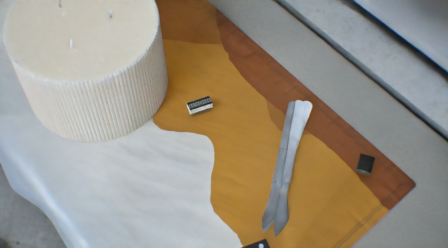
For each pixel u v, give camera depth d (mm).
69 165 602
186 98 647
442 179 603
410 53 679
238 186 593
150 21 572
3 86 651
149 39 560
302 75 668
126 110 590
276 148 617
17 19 571
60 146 614
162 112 637
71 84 533
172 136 622
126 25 571
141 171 600
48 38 561
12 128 622
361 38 690
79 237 563
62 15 576
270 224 571
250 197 587
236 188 592
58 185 590
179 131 625
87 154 609
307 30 702
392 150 619
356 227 573
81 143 616
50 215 586
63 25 570
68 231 570
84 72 540
